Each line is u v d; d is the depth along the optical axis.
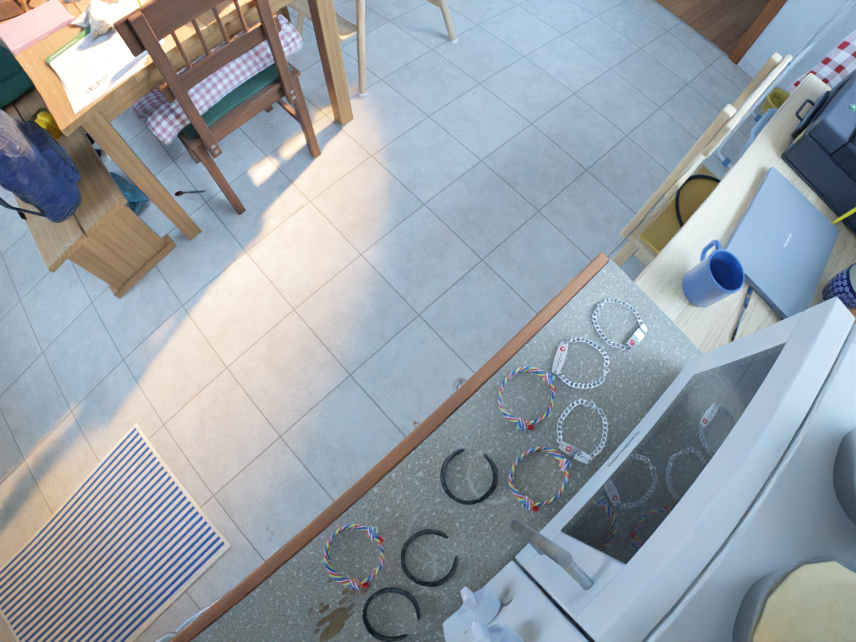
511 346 0.560
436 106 1.764
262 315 1.501
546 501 0.505
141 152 1.696
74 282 1.524
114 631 1.172
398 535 0.495
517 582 0.405
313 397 1.428
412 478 0.514
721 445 0.306
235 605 0.464
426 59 1.845
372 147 1.698
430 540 0.494
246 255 1.562
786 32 1.652
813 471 0.259
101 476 1.321
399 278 1.546
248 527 1.307
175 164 1.675
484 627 0.306
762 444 0.267
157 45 0.834
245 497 1.333
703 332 0.738
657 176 1.699
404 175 1.663
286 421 1.405
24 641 1.148
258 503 1.330
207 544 1.279
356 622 0.465
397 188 1.647
